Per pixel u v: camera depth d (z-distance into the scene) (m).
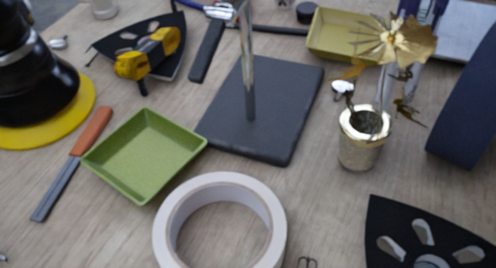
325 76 0.439
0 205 0.355
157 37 0.440
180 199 0.316
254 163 0.367
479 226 0.312
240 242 0.316
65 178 0.363
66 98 0.401
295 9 0.530
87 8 0.568
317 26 0.470
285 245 0.298
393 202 0.313
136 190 0.349
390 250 0.304
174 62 0.450
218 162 0.370
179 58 0.454
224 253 0.311
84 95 0.429
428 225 0.298
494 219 0.315
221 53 0.478
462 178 0.341
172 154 0.373
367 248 0.290
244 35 0.307
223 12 0.252
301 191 0.343
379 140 0.310
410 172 0.349
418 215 0.304
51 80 0.390
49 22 1.945
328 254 0.305
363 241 0.310
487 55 0.273
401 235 0.294
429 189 0.336
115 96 0.440
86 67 0.478
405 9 0.301
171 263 0.281
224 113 0.392
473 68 0.275
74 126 0.408
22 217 0.345
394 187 0.340
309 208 0.332
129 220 0.336
